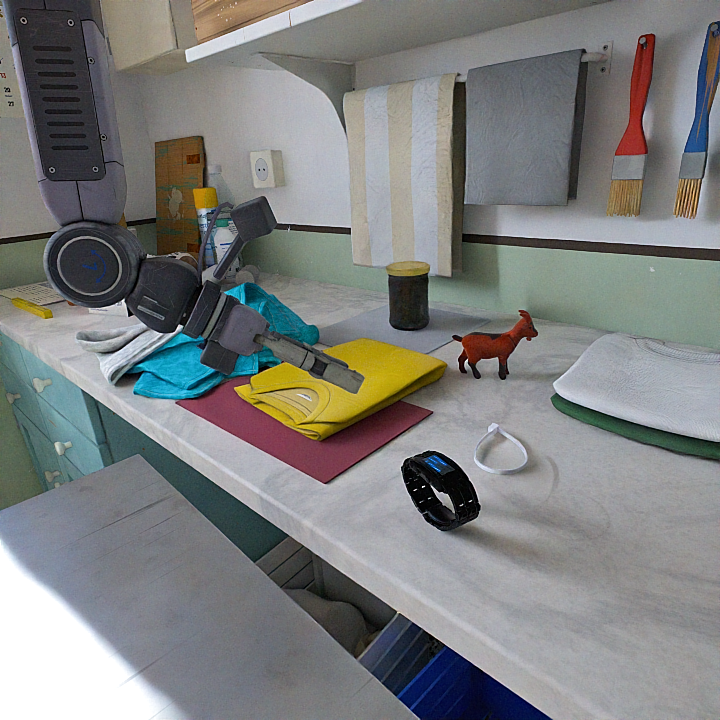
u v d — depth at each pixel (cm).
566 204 73.4
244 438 54.5
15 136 135.7
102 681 29.3
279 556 127.2
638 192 68.8
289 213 124.9
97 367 78.2
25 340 95.7
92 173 32.4
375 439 52.7
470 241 92.2
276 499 44.7
